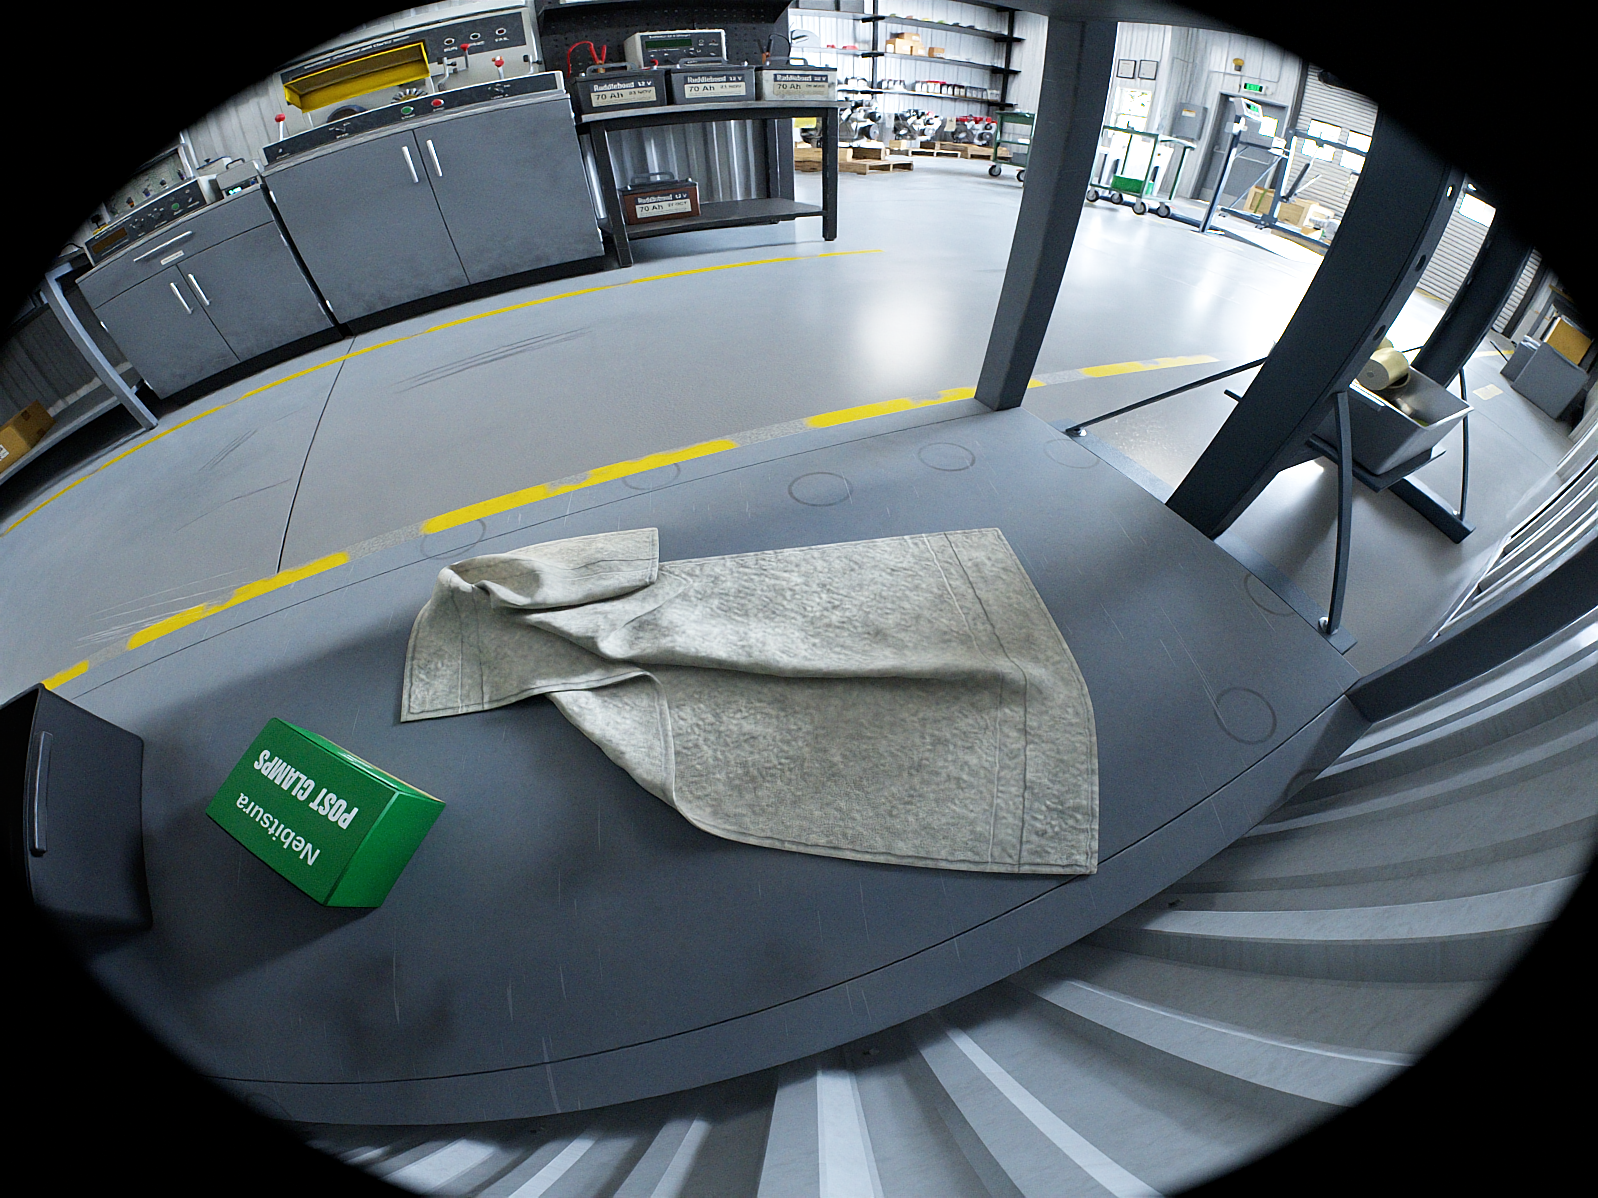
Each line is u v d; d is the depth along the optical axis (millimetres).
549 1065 231
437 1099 200
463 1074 218
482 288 1598
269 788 293
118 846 261
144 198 717
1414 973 98
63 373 1156
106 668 417
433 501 861
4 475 924
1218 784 347
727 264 1683
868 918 303
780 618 454
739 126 1699
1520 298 2405
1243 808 333
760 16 1153
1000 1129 134
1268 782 344
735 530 523
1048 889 309
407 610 468
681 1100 267
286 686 412
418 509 849
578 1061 235
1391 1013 88
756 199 2012
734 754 378
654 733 386
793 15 3958
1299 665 409
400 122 908
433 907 299
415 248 1320
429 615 453
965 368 1115
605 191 1419
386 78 844
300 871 258
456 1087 210
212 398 1336
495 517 547
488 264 1487
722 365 1131
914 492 556
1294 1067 90
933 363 1129
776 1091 233
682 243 1949
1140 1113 112
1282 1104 74
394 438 1009
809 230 2055
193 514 896
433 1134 218
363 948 272
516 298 1571
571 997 265
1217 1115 88
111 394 1151
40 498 1094
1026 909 302
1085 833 331
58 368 1119
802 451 604
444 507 849
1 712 232
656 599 454
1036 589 471
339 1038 219
